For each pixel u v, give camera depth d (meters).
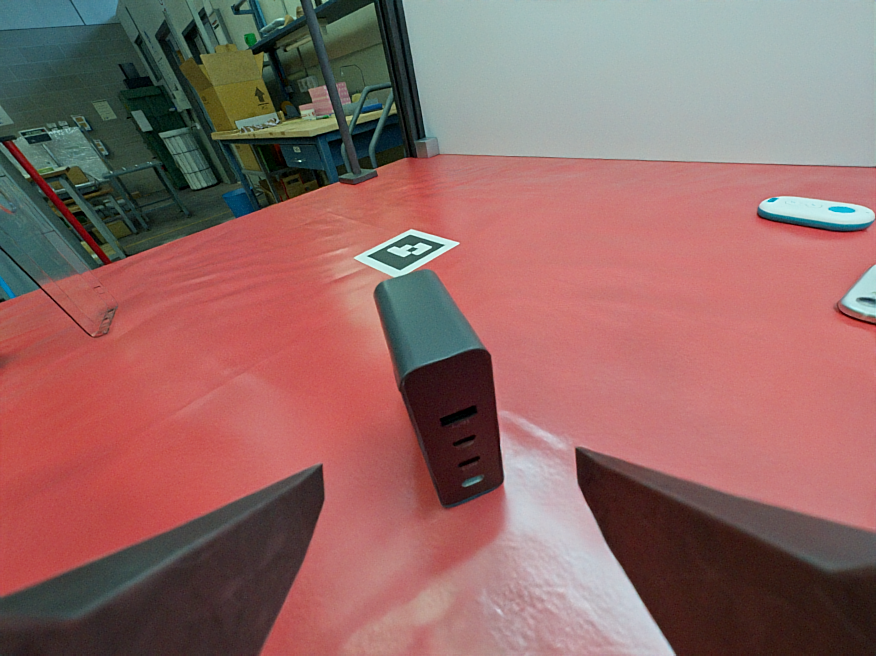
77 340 0.324
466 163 0.648
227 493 0.167
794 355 0.177
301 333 0.270
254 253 0.438
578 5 0.447
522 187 0.475
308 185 2.831
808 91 0.346
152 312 0.347
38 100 5.508
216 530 0.055
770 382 0.167
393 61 0.685
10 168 0.835
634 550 0.066
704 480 0.136
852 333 0.182
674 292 0.234
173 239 3.719
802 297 0.210
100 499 0.176
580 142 0.533
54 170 2.733
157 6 4.148
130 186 6.576
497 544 0.130
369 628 0.116
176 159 5.771
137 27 5.241
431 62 0.658
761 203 0.299
